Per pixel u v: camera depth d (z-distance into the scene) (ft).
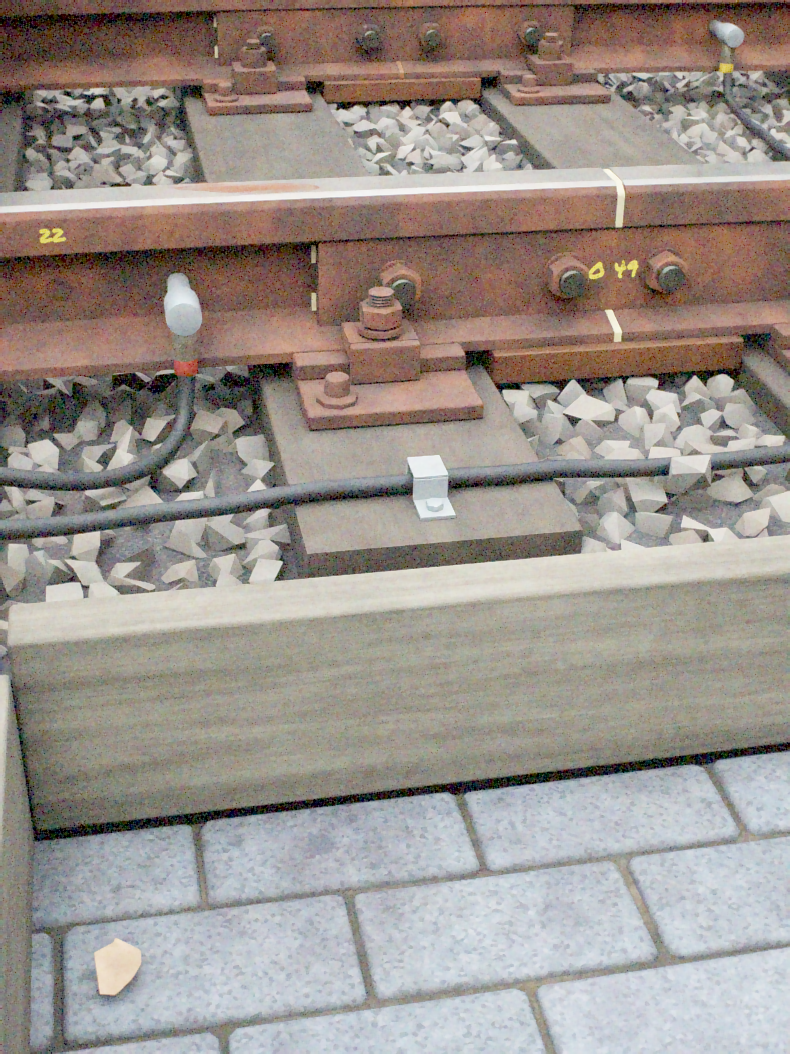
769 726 3.771
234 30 7.360
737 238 4.625
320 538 3.671
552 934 3.236
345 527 3.720
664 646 3.559
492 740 3.605
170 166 6.982
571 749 3.673
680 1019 3.028
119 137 7.382
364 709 3.474
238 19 7.336
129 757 3.409
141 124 7.515
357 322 4.437
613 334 4.594
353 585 3.414
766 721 3.760
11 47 7.257
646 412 4.482
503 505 3.835
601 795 3.645
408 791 3.829
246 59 7.242
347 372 4.371
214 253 4.388
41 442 4.343
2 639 3.564
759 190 4.540
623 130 7.044
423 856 3.437
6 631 3.560
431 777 3.628
